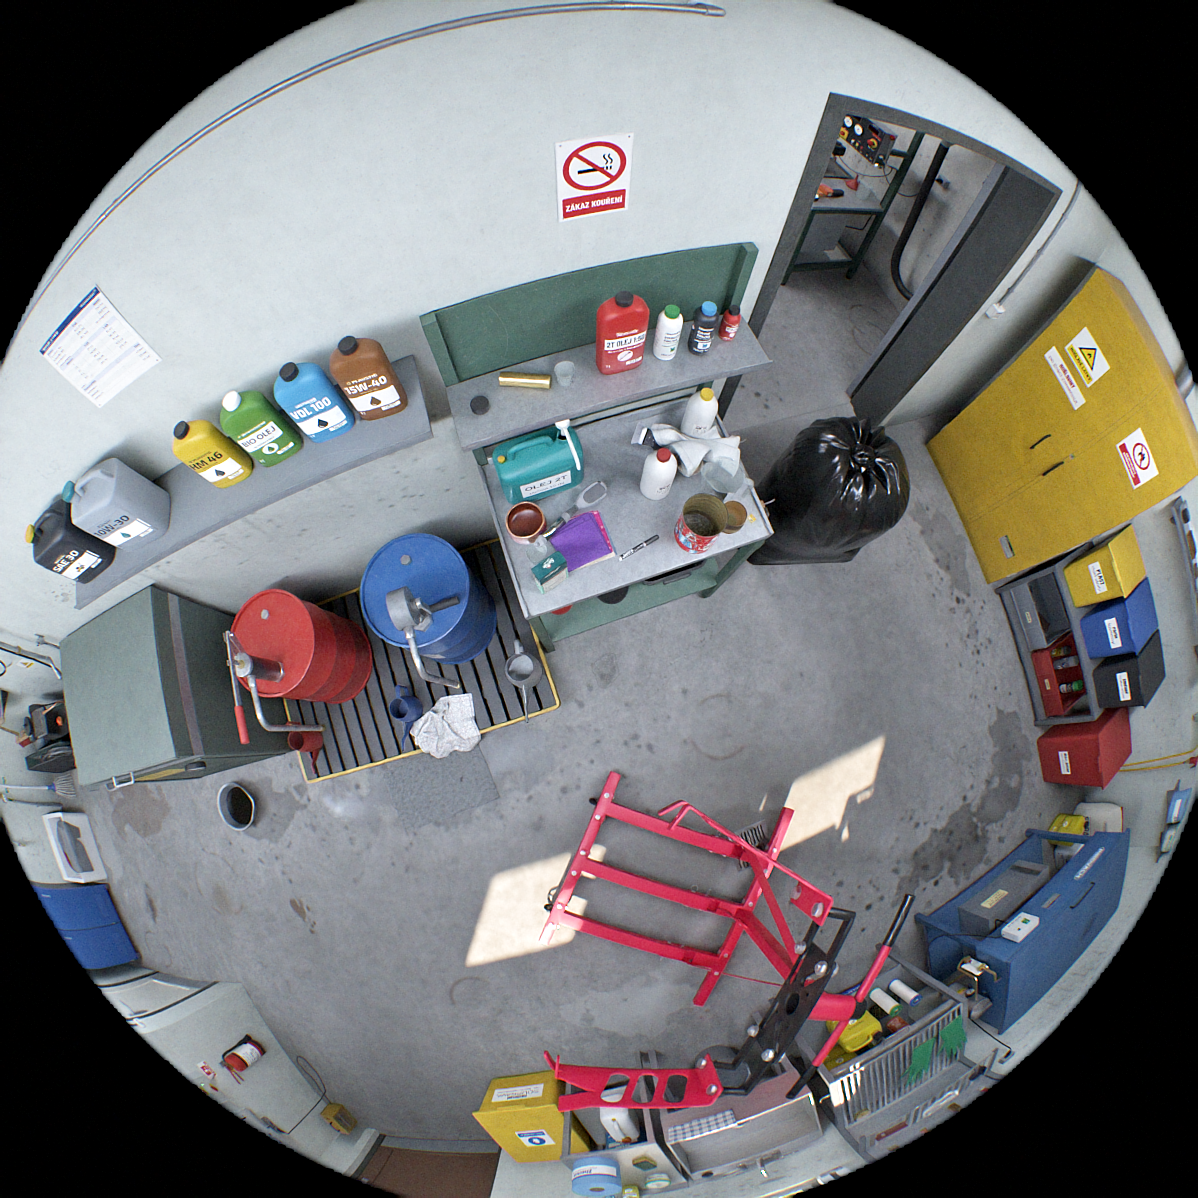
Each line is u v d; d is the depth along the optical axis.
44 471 0.761
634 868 2.271
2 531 0.748
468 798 2.332
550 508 1.666
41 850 1.575
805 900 1.263
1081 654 1.939
